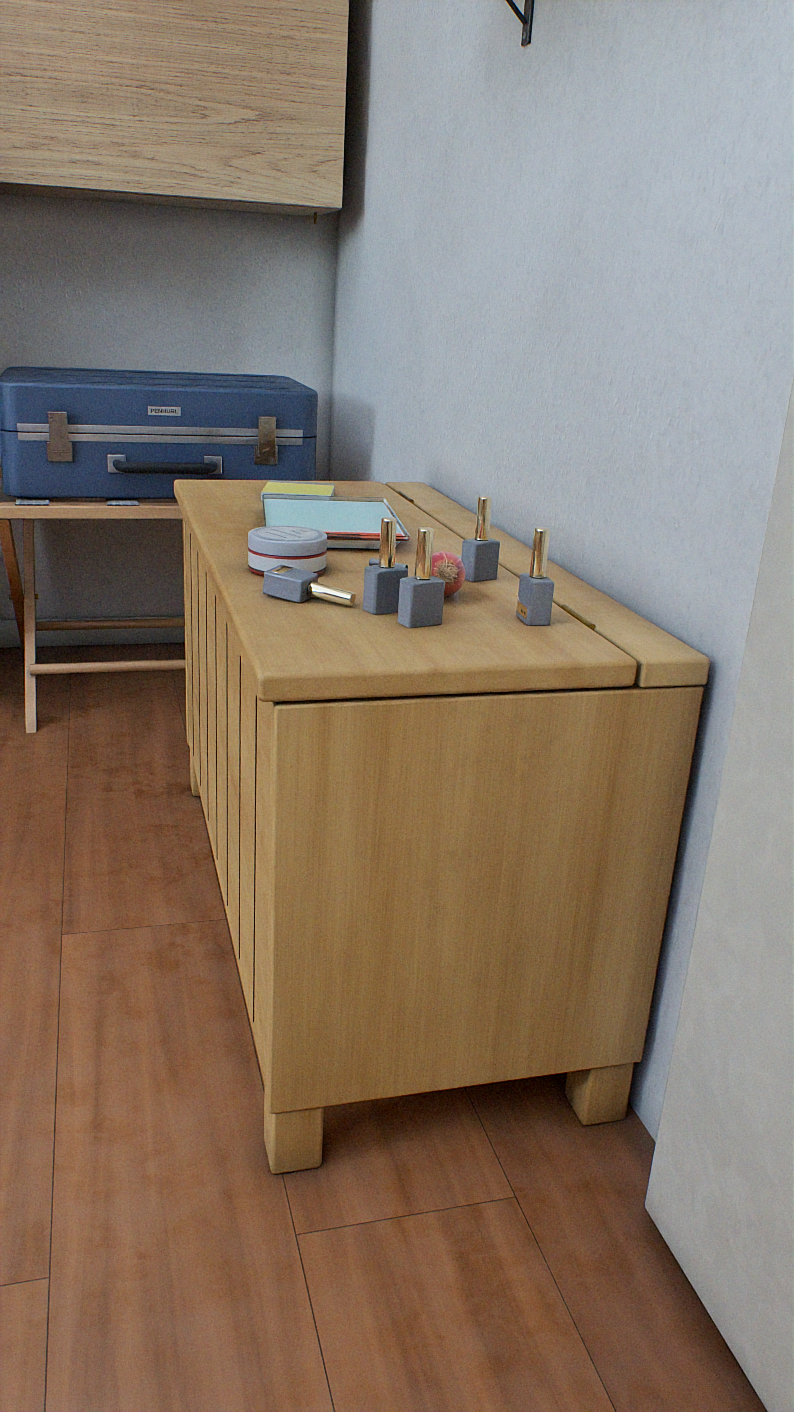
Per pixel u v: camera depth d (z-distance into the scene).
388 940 0.861
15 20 1.604
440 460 1.509
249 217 2.016
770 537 0.691
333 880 0.827
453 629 0.877
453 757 0.815
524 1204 0.910
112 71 1.659
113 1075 1.030
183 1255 0.844
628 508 0.983
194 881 1.371
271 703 0.776
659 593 0.935
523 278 1.195
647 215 0.926
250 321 2.083
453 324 1.430
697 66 0.842
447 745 0.810
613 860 0.890
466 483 1.407
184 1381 0.748
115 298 2.007
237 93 1.713
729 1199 0.773
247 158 1.750
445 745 0.810
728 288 0.815
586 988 0.933
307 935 0.839
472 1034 0.918
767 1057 0.720
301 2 1.690
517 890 0.876
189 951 1.227
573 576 1.070
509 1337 0.793
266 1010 0.890
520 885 0.875
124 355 2.047
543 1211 0.904
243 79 1.708
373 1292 0.822
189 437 1.703
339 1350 0.776
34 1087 1.009
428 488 1.509
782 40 0.740
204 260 2.023
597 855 0.884
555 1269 0.851
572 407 1.088
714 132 0.823
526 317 1.191
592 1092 0.985
